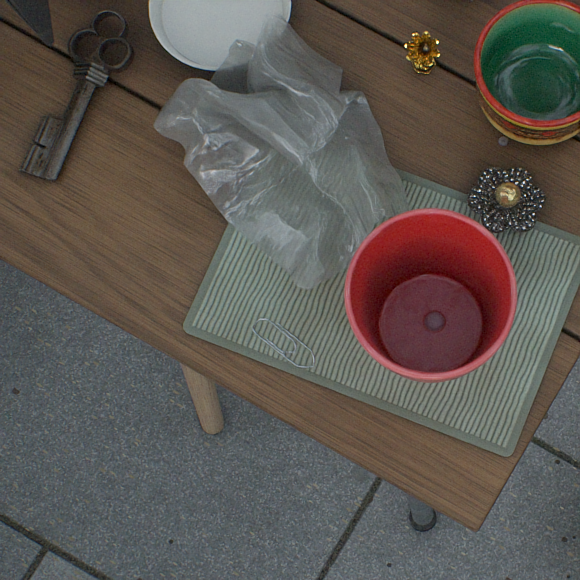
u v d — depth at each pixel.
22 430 1.765
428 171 1.014
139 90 1.029
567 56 1.013
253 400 0.980
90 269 1.000
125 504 1.744
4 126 1.024
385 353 0.970
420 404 0.975
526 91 1.011
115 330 1.792
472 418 0.973
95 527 1.739
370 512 1.740
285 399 0.979
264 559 1.729
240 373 0.983
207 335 0.987
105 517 1.741
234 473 1.752
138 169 1.016
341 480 1.749
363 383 0.979
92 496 1.747
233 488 1.748
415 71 1.029
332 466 1.753
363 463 0.970
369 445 0.972
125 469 1.754
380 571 1.725
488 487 0.965
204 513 1.741
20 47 1.037
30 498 1.747
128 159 1.018
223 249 1.000
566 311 0.989
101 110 1.026
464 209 1.005
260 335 0.987
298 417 0.977
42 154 1.013
